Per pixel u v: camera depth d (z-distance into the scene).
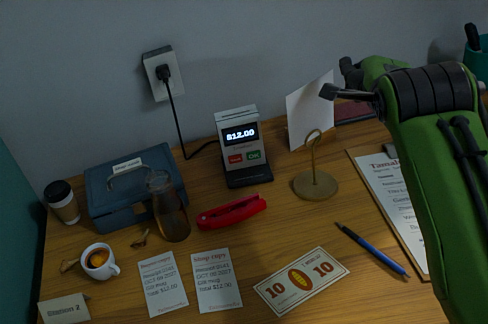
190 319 0.763
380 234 0.780
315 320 0.702
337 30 0.992
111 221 0.949
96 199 0.956
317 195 0.868
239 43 0.992
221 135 0.924
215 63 1.018
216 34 0.974
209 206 0.944
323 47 1.015
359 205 0.836
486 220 0.388
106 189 0.971
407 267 0.724
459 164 0.414
